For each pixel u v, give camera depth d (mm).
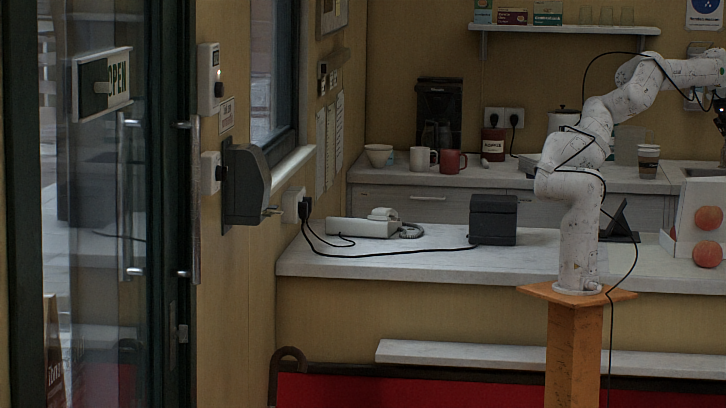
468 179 5573
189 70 2883
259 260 3812
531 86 6141
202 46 2974
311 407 4134
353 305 4074
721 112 4054
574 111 5902
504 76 6147
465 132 6207
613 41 6069
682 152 6118
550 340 3693
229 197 3292
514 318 4028
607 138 3673
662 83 3872
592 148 3634
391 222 4400
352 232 4391
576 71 6108
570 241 3607
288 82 4458
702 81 3899
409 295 4050
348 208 5674
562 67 6112
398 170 5701
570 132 3685
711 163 6042
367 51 6194
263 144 4045
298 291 4085
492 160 5961
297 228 4445
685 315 3972
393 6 6148
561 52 6102
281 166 4130
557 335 3669
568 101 6134
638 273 3988
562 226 3625
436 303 4045
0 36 1866
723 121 4089
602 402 4035
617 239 4403
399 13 6150
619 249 4297
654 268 4053
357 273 4027
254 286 3753
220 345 3345
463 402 4081
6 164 1899
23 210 1942
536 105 6153
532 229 4575
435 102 5860
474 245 4317
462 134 6210
